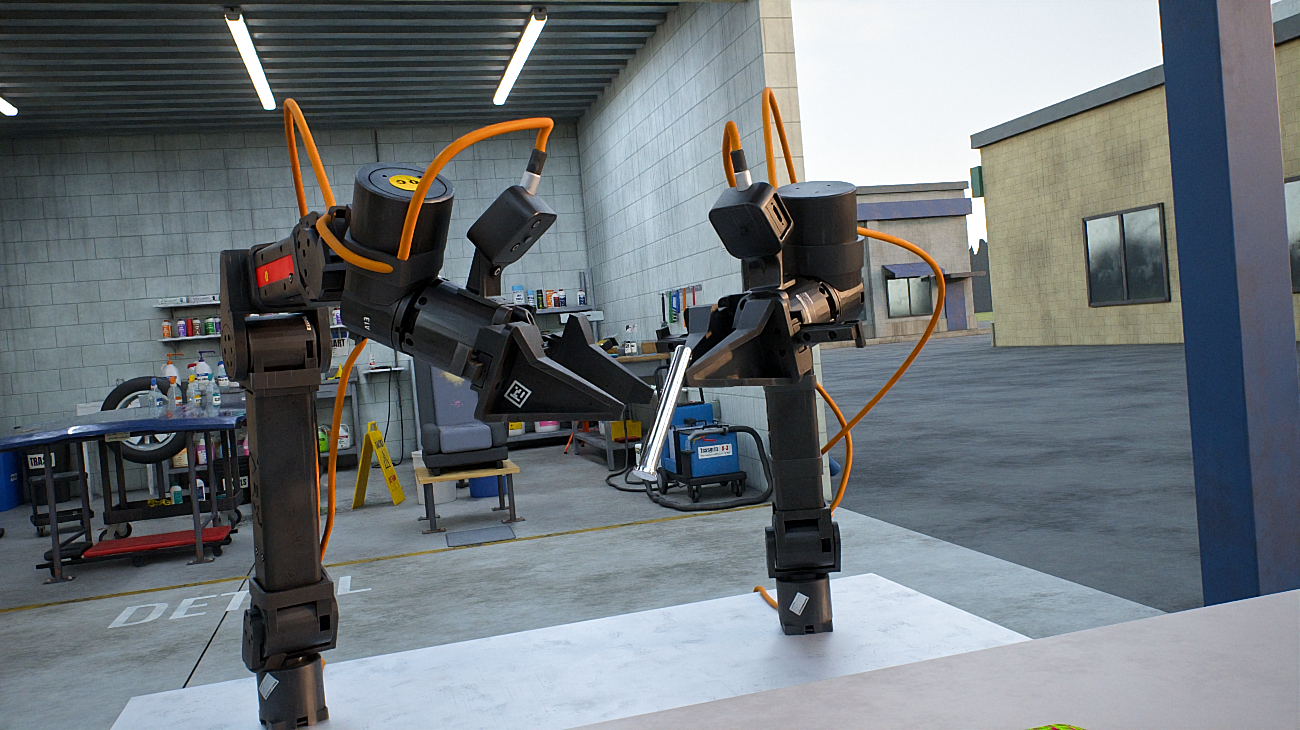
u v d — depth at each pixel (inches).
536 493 284.28
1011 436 318.39
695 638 44.64
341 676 43.58
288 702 37.66
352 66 316.81
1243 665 32.77
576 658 43.28
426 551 214.71
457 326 25.08
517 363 23.90
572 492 280.36
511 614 158.74
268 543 36.39
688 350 25.58
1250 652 33.86
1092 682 32.43
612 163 372.48
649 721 32.36
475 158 414.71
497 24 286.38
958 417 386.21
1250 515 64.98
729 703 33.31
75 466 374.93
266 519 36.26
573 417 23.74
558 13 286.55
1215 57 64.43
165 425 215.40
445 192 25.07
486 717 37.28
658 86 308.90
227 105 350.94
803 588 43.79
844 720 31.09
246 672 140.39
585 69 348.85
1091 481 229.61
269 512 36.23
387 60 312.09
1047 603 140.41
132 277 380.28
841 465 287.61
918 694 32.68
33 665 153.14
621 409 23.77
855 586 50.94
